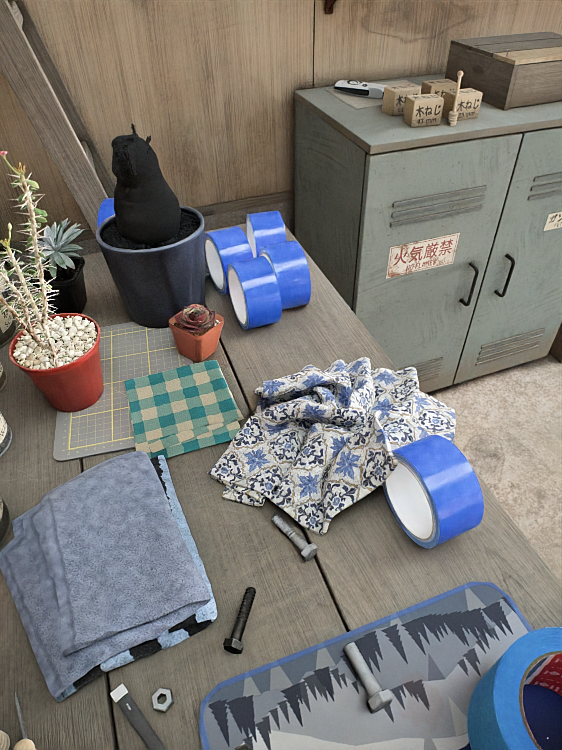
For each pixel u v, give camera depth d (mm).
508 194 1264
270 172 1492
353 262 1279
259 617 456
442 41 1405
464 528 460
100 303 806
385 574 481
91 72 1174
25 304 512
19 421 630
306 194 1459
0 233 1340
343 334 737
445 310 1467
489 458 1574
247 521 526
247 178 1480
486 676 378
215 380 660
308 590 472
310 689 409
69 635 403
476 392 1777
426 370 1624
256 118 1376
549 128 1184
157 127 1305
